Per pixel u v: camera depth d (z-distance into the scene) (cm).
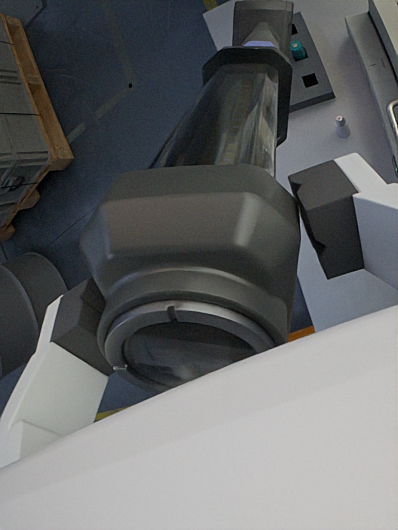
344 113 38.4
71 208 127.1
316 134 41.2
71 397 6.3
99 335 5.2
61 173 116.3
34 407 5.4
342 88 36.0
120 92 91.7
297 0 26.9
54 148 99.4
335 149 42.1
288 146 43.1
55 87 87.8
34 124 87.7
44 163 99.0
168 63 83.6
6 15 49.2
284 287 5.7
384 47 27.2
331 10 27.5
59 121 99.5
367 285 54.0
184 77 87.5
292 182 5.2
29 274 132.7
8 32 54.9
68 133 103.6
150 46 78.2
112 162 112.0
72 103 94.0
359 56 29.8
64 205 126.4
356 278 53.7
